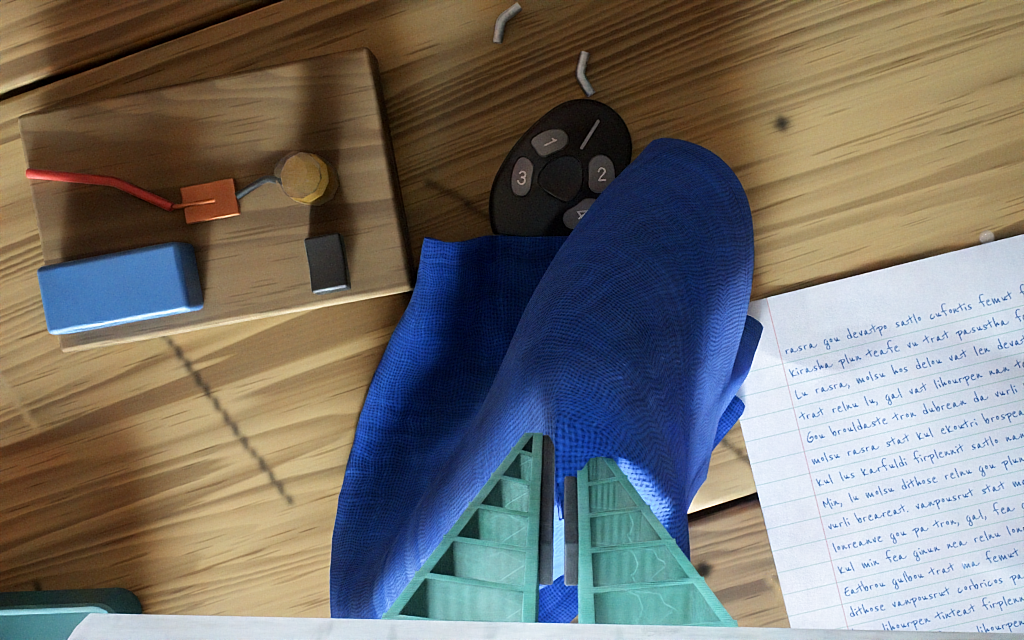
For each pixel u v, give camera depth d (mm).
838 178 349
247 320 354
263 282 346
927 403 348
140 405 366
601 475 169
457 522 149
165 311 332
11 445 369
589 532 146
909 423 349
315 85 343
